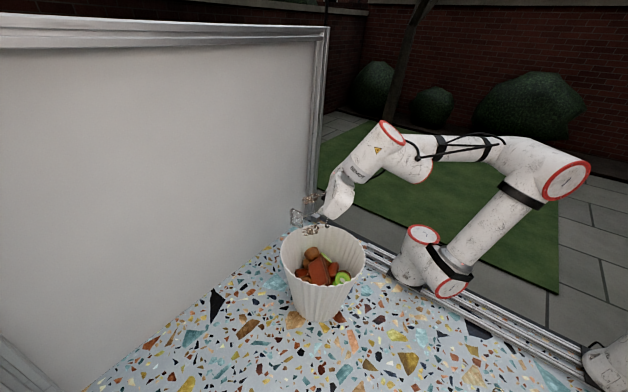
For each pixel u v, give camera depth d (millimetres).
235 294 1030
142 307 813
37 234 544
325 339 906
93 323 710
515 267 2333
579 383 851
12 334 579
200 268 946
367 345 898
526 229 2781
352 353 874
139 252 733
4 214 496
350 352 876
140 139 625
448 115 4950
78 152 544
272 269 1139
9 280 539
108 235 651
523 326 984
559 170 667
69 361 700
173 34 571
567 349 929
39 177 513
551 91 3910
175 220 785
